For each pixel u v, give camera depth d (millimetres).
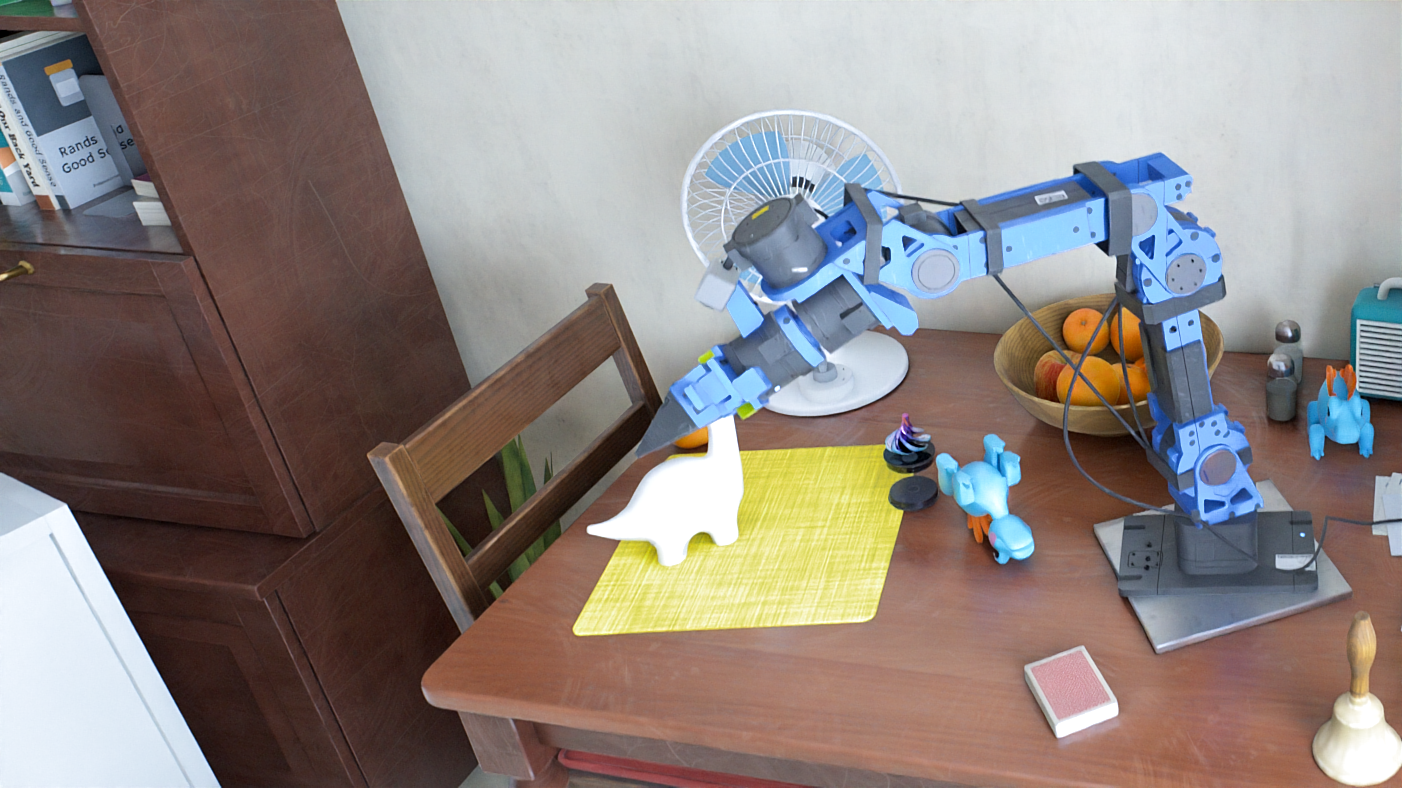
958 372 1873
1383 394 1741
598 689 1362
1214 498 1399
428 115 2025
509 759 1436
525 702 1352
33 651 1685
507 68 1954
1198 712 1302
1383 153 1732
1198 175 1802
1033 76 1784
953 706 1322
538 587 1505
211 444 1870
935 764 1261
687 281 2071
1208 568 1444
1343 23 1662
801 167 1744
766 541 1558
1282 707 1303
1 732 1672
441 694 1370
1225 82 1731
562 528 2395
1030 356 1790
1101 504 1597
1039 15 1741
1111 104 1780
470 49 1952
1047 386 1686
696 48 1872
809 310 1142
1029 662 1371
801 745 1289
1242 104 1741
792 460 1699
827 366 1799
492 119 2003
